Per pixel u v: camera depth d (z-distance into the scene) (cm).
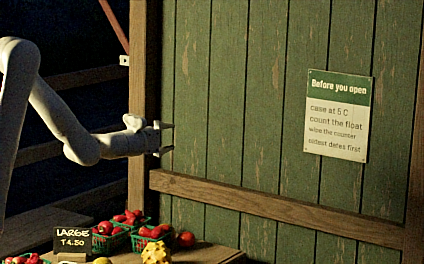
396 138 248.2
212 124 283.2
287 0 259.4
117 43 1077.8
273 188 274.7
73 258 262.6
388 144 249.9
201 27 278.5
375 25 245.7
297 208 265.6
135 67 287.6
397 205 251.9
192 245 280.0
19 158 446.9
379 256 258.3
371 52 247.4
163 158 297.3
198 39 280.0
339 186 261.2
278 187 273.7
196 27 279.6
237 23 270.6
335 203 263.1
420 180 238.8
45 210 443.6
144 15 281.4
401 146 247.8
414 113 244.1
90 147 216.2
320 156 263.1
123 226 280.6
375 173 253.9
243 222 283.7
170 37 286.0
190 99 286.3
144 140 228.1
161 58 289.7
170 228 274.4
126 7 1628.9
